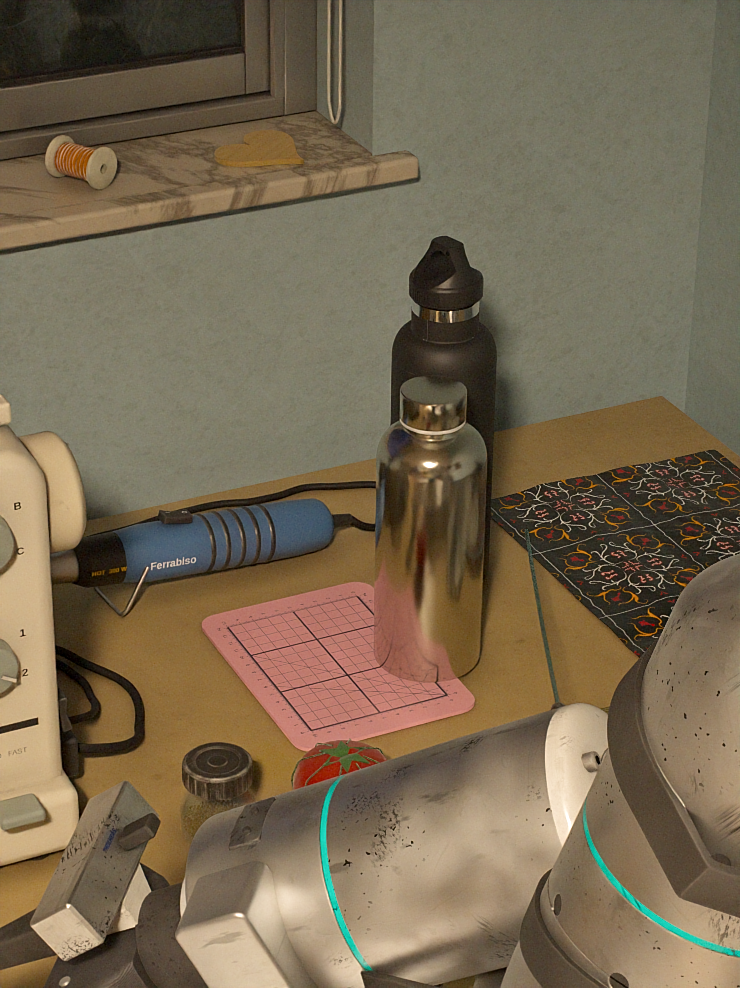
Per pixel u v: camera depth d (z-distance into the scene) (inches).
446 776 42.08
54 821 60.81
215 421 78.37
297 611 71.38
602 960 36.37
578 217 80.93
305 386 79.25
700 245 83.37
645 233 82.38
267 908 42.48
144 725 66.63
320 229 76.94
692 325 84.86
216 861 43.72
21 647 59.00
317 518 73.61
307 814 43.29
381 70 75.41
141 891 45.65
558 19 77.31
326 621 70.93
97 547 70.53
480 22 76.16
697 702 34.06
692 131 81.38
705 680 33.90
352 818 42.63
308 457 80.51
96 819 45.81
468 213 79.03
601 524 75.84
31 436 59.50
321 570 73.61
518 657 69.68
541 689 68.31
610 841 35.89
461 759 42.21
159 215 73.33
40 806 59.52
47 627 59.16
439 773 42.22
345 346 79.24
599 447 80.37
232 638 70.12
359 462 79.34
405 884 41.81
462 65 76.55
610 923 36.10
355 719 66.73
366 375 80.07
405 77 75.87
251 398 78.57
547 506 76.78
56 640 70.19
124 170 75.18
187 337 76.59
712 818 34.40
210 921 42.00
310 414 79.81
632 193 81.44
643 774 35.01
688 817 34.51
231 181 74.52
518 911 41.28
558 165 79.70
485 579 73.26
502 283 80.78
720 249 82.31
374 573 73.49
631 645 70.17
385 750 65.75
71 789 60.88
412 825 41.91
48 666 59.64
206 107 78.02
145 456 77.83
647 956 35.86
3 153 75.65
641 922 35.70
